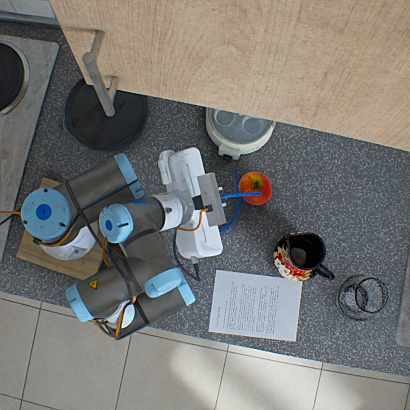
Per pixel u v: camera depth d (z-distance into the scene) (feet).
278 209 4.376
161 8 1.846
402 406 6.972
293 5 1.666
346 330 4.231
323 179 4.416
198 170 3.854
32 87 4.510
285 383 7.025
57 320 7.135
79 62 2.420
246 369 7.052
